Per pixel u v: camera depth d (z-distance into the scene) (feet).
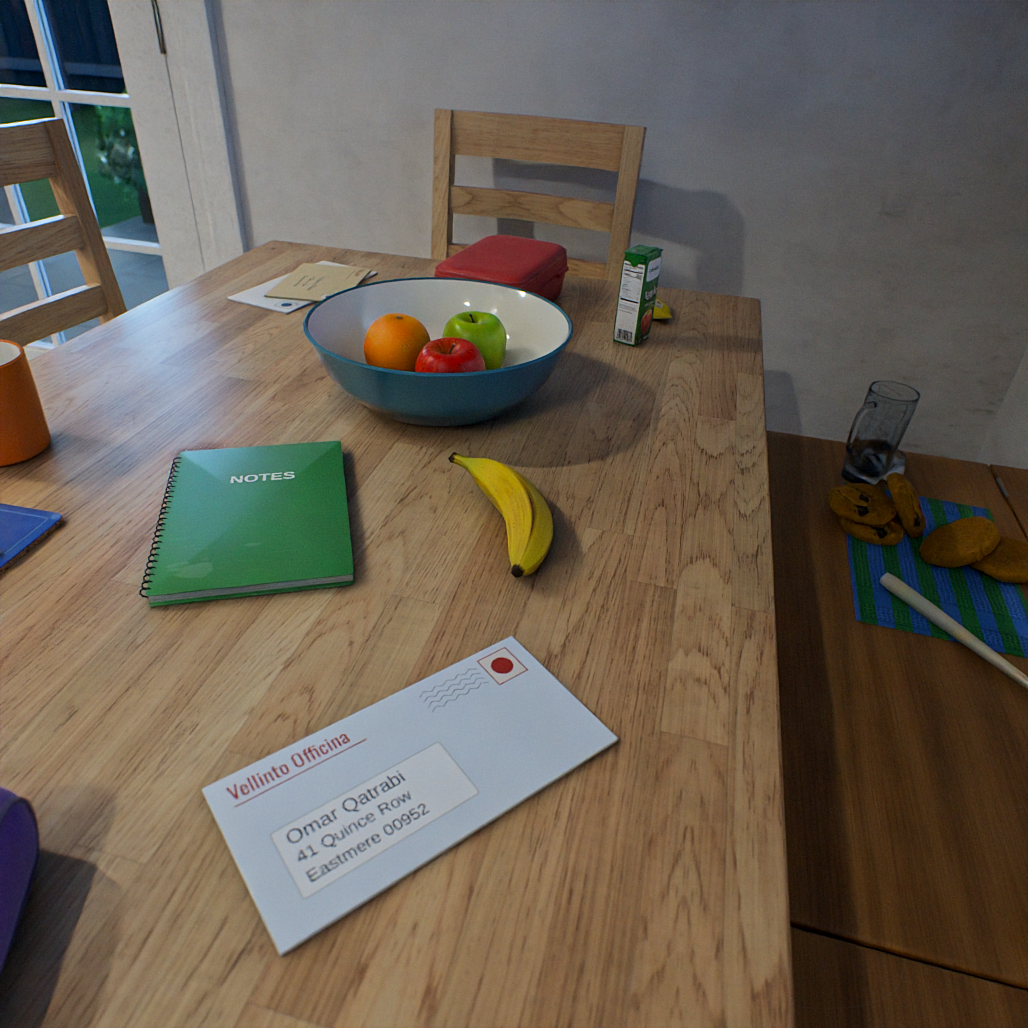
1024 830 2.533
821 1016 2.041
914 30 4.193
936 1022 2.040
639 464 2.470
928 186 4.574
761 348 3.348
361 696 1.618
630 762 1.507
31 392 2.280
